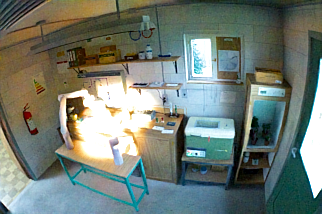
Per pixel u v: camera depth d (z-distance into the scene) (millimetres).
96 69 2571
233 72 2080
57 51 2666
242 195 2026
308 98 1087
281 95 1512
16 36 1456
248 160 2121
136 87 2275
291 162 1321
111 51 2177
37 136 2633
